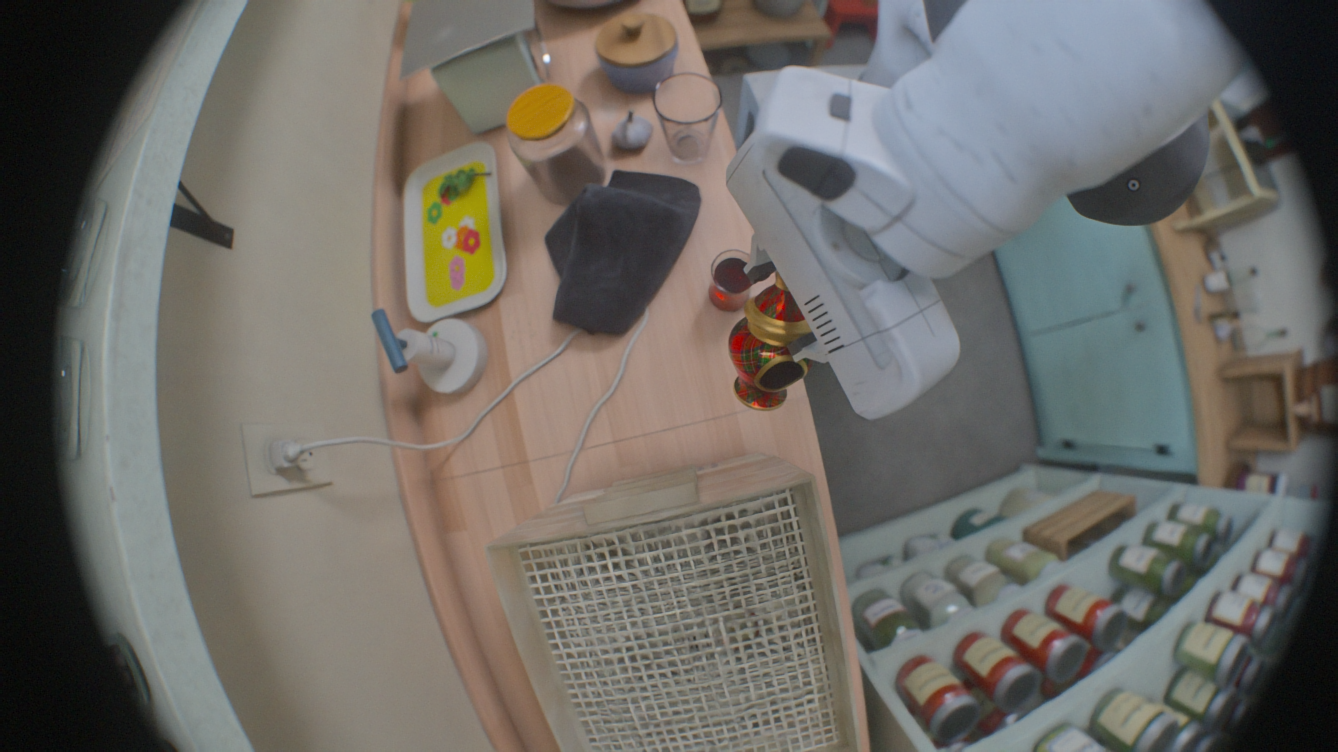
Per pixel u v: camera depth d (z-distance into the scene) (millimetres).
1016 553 864
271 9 241
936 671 577
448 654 475
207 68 101
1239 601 295
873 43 1538
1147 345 806
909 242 162
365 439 344
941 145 124
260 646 211
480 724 470
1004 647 564
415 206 570
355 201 475
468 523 547
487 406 557
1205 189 611
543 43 550
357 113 467
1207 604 355
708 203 574
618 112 584
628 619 335
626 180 569
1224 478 623
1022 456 1423
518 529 351
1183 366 697
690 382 559
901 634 753
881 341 227
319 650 275
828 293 245
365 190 500
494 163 559
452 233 569
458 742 408
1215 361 642
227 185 245
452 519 547
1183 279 655
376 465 459
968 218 137
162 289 178
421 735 354
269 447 286
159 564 80
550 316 564
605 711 366
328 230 417
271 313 316
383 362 500
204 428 218
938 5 121
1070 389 1165
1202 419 634
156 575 77
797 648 371
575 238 516
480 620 538
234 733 81
